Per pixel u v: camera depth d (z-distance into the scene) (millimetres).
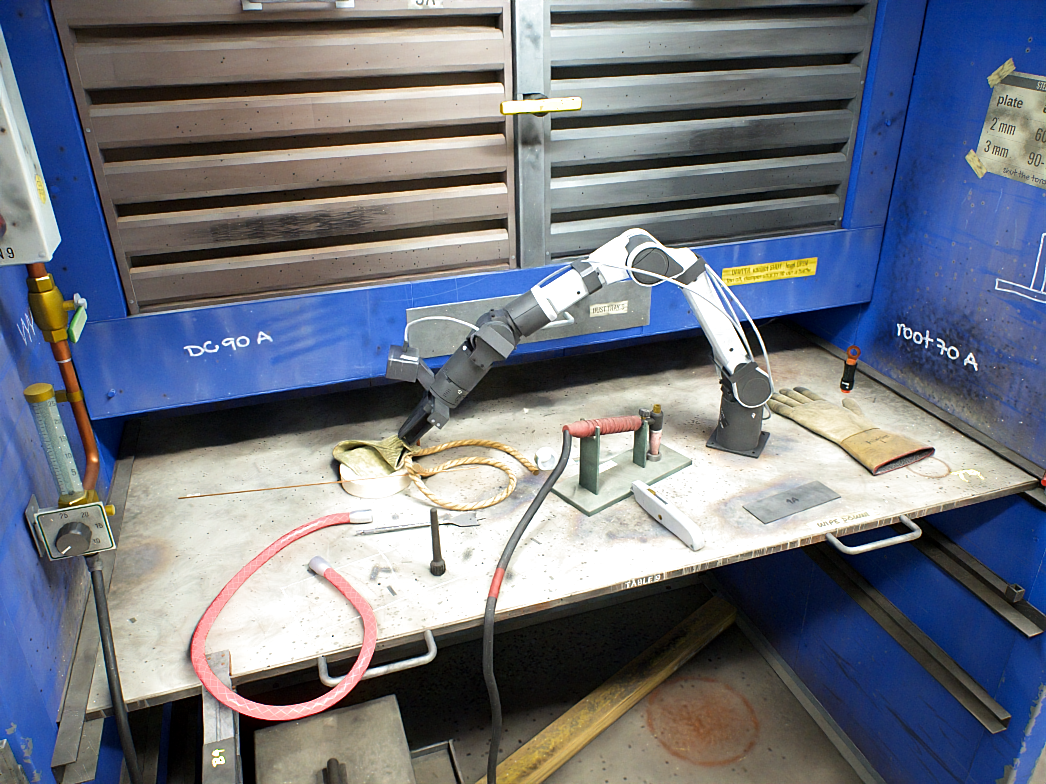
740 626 2256
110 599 1054
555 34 1190
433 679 2106
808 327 1791
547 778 1837
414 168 1207
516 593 1052
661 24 1245
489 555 1123
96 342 1152
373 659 2167
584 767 1864
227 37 1093
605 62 1234
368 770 1123
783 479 1280
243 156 1131
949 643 1534
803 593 1975
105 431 1306
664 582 2410
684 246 1413
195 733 1445
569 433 1160
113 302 1137
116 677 898
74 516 869
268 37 1085
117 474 1305
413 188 1260
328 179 1175
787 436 1400
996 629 1421
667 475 1289
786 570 2031
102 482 1232
